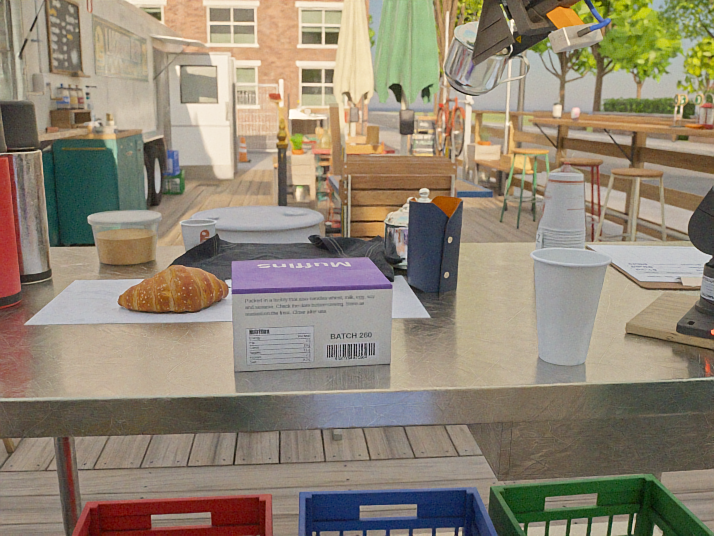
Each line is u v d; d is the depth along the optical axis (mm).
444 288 996
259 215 2481
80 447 2303
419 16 4185
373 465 2218
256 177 10708
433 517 1332
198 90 10952
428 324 851
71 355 732
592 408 681
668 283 1047
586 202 6058
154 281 877
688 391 688
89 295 957
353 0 6860
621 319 877
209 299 892
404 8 4147
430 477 2148
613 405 683
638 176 4420
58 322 838
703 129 4277
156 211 7310
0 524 1871
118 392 641
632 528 1481
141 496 2021
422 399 660
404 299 955
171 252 1241
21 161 972
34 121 987
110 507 1258
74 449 1322
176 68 9676
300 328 694
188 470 2171
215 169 10103
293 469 2188
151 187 7375
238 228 2250
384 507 1985
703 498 2030
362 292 696
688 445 842
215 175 10123
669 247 1311
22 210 986
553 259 753
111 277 1060
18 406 623
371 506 1989
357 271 751
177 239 5830
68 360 718
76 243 5063
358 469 2192
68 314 870
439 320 867
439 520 1330
